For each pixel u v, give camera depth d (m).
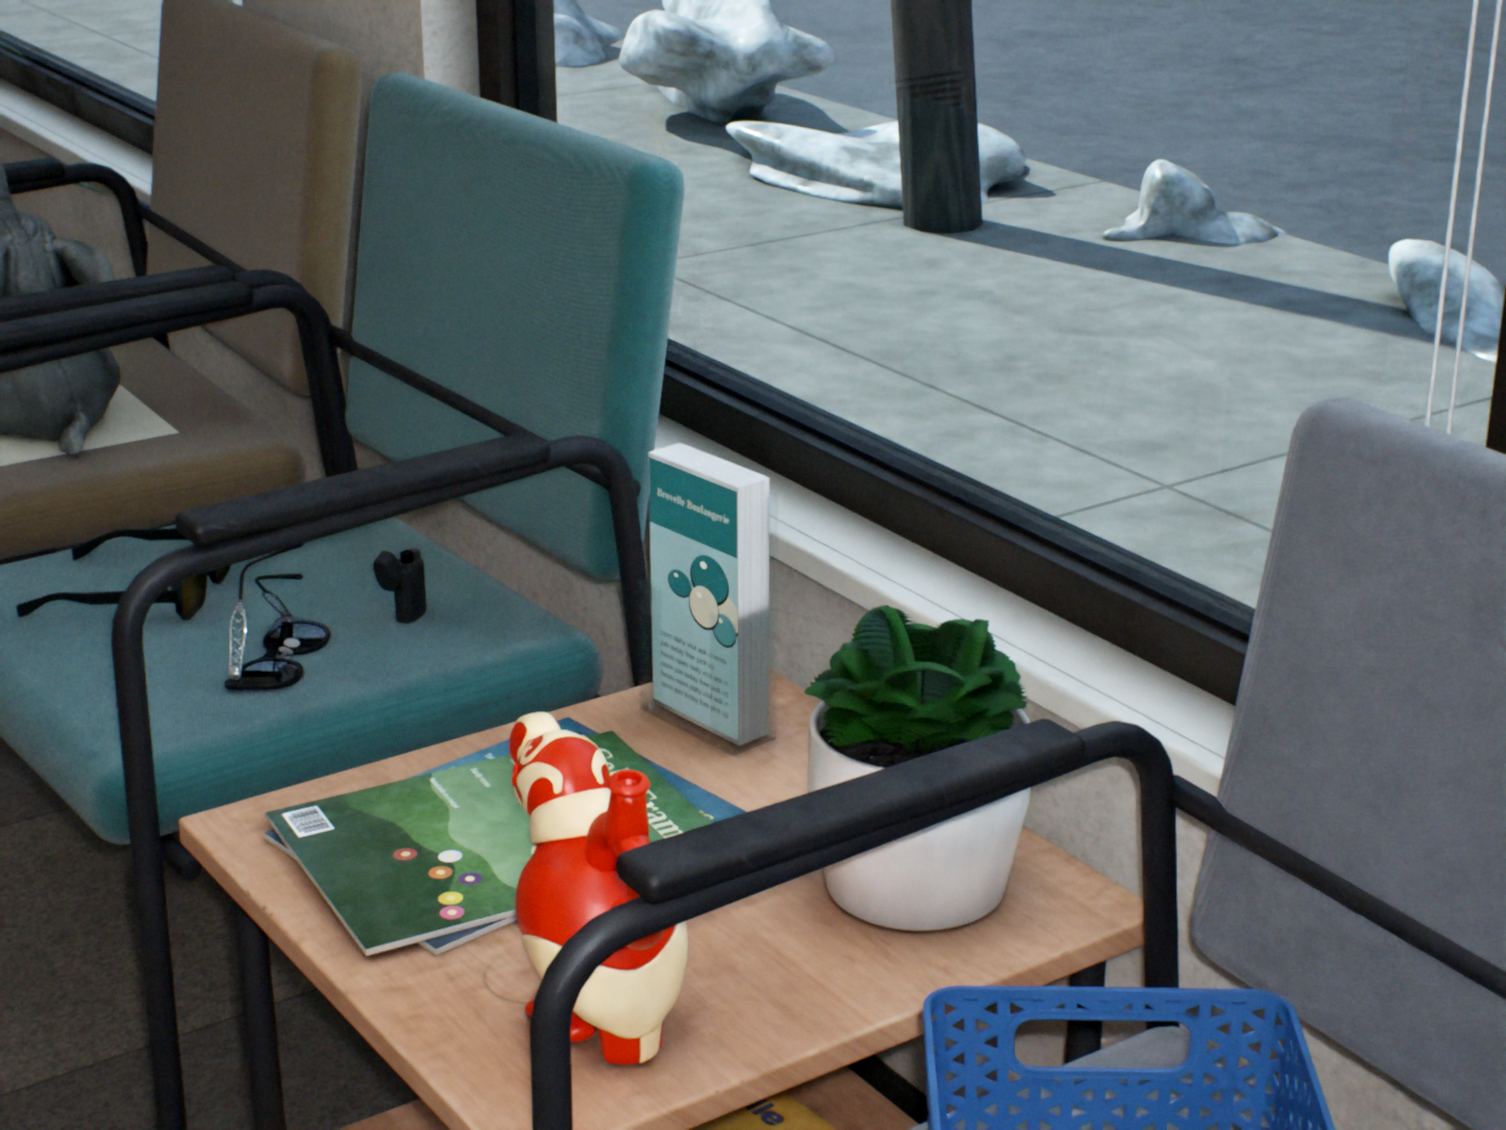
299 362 2.444
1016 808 1.575
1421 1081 1.332
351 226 2.617
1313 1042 1.615
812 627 2.021
